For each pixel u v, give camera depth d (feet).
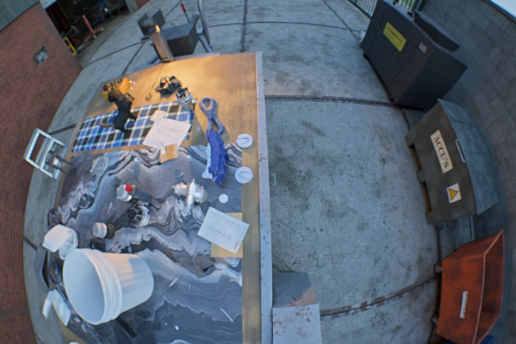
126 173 3.054
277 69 6.418
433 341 1.991
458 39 2.900
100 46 9.856
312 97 5.777
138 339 1.811
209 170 2.537
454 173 2.853
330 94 5.830
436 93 4.260
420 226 3.878
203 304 2.168
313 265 3.802
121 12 14.631
